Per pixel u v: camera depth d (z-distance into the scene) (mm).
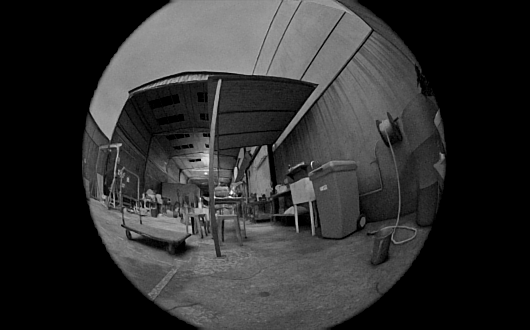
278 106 3064
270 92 2548
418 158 428
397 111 882
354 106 1612
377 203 1218
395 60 564
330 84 2034
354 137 1690
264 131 3961
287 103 2997
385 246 352
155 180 9290
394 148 1011
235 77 1973
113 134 3113
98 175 1768
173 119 8286
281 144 4257
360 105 1494
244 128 3626
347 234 1141
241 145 4549
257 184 7021
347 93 1698
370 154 1411
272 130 4047
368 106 1352
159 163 10395
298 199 2134
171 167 13919
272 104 2944
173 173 14604
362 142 1545
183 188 11117
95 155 1566
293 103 3043
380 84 1034
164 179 11528
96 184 1486
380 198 1183
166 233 1095
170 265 595
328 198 1382
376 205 1228
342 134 1934
